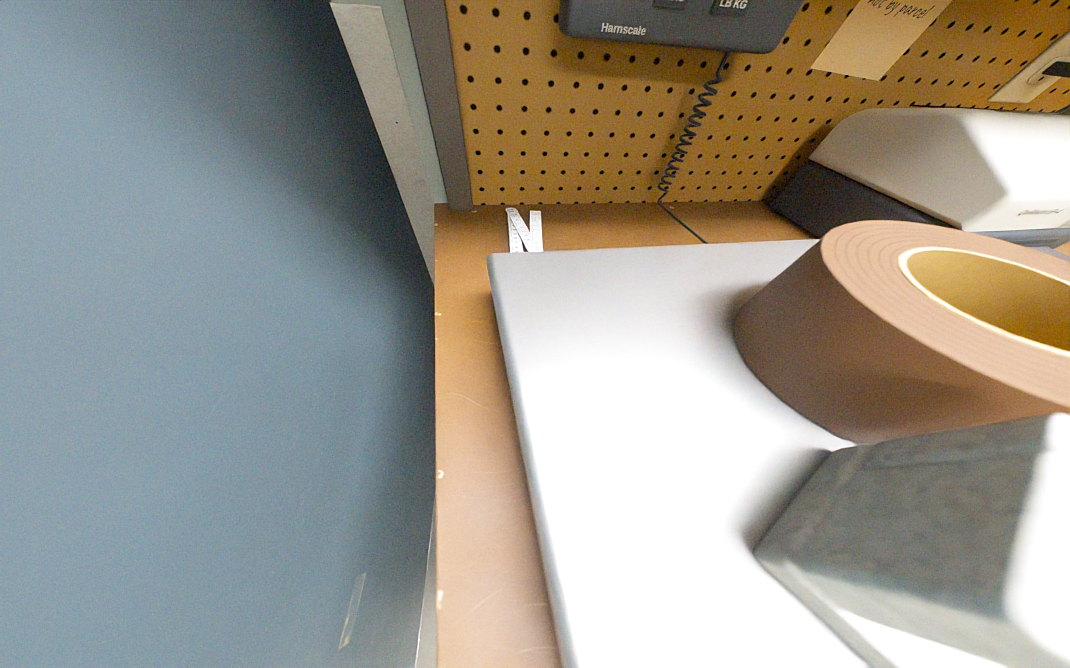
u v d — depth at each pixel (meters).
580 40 0.279
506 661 0.133
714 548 0.112
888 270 0.132
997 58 0.356
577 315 0.190
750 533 0.116
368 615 0.360
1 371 0.106
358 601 0.339
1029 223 0.293
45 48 0.120
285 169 0.252
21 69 0.114
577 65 0.295
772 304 0.159
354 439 0.345
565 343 0.173
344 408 0.327
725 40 0.258
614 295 0.205
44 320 0.117
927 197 0.302
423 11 0.236
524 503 0.175
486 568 0.154
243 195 0.210
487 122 0.325
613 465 0.130
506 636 0.139
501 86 0.299
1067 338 0.133
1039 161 0.265
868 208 0.348
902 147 0.314
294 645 0.240
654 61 0.302
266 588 0.215
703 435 0.142
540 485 0.123
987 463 0.081
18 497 0.109
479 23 0.258
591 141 0.362
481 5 0.249
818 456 0.139
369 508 0.374
